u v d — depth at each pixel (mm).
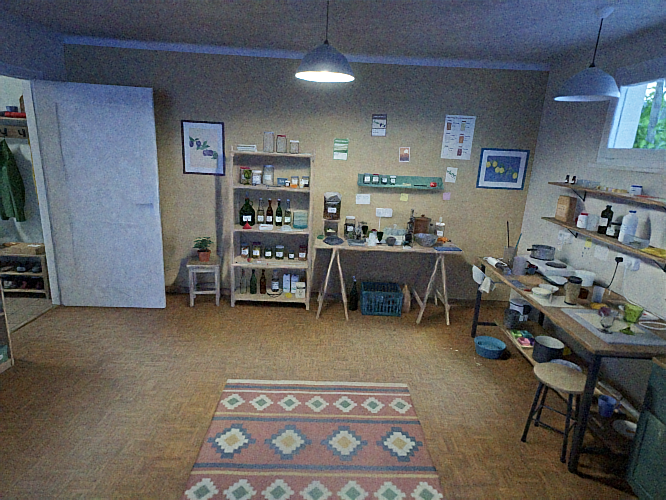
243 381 2984
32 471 2160
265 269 4541
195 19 3083
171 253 4489
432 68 4026
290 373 3126
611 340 2178
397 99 4096
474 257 4517
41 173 3811
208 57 3992
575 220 3330
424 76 4044
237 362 3241
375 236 4334
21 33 3451
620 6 2417
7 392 2774
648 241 2534
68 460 2235
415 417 2689
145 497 2030
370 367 3264
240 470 2202
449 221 4413
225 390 2870
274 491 2085
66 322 3777
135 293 4098
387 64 4015
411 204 4364
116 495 2036
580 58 3555
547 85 4066
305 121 4145
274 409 2700
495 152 4227
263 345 3523
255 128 4160
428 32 3096
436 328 4020
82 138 3709
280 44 3733
